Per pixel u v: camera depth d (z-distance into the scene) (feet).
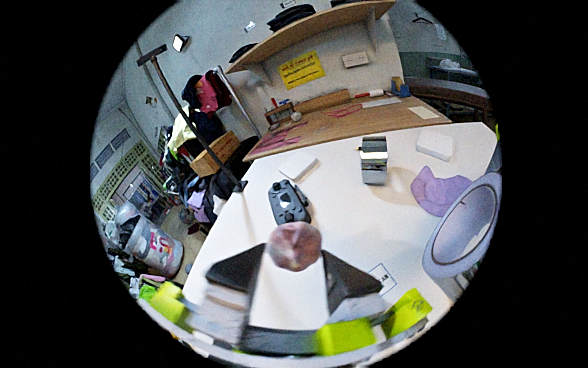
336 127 1.883
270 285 0.617
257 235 0.979
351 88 2.605
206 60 2.641
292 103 3.207
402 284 0.335
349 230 0.716
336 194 0.970
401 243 0.494
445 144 0.634
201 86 2.327
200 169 2.854
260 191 1.426
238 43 2.237
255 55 1.948
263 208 1.199
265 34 2.019
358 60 1.984
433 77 3.265
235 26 1.827
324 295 0.477
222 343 0.226
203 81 2.223
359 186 0.922
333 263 0.255
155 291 1.361
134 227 2.491
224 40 2.149
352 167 1.099
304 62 2.445
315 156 1.353
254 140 3.596
